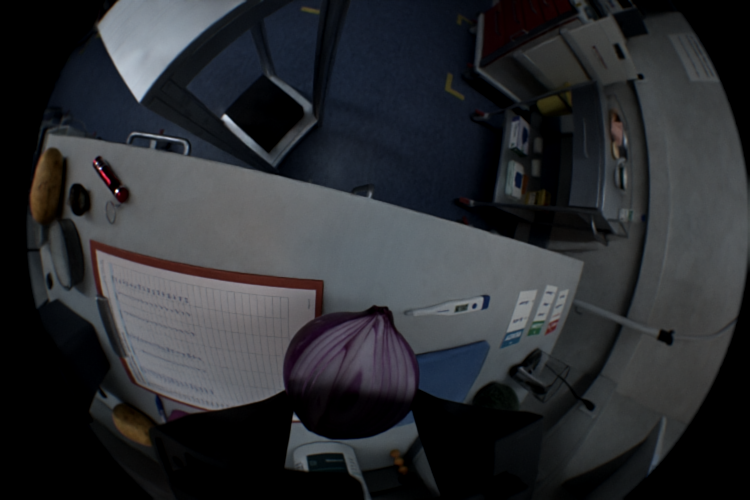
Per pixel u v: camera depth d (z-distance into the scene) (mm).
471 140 1304
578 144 609
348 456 196
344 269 195
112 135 474
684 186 314
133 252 112
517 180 1015
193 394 137
